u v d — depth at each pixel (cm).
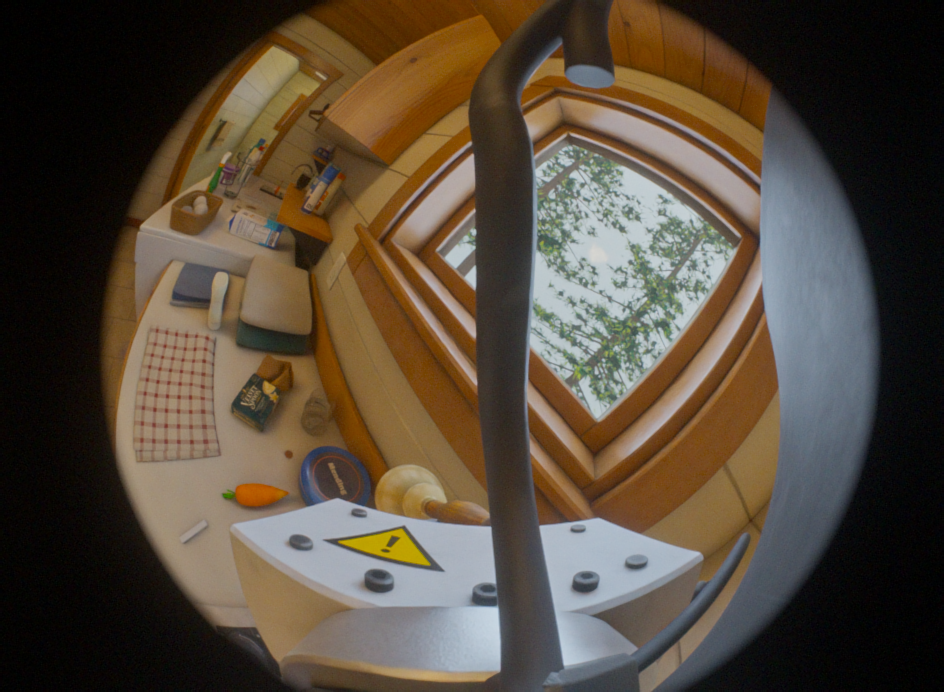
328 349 50.5
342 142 61.4
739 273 23.9
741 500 13.8
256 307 33.6
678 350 30.3
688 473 18.3
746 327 17.3
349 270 53.4
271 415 32.4
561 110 36.8
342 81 60.9
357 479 35.4
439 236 54.0
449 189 45.6
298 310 45.9
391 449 40.4
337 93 70.2
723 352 19.4
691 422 19.9
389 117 39.1
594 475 27.3
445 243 54.4
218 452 16.2
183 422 10.9
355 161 75.0
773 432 12.8
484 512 10.4
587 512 22.0
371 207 54.2
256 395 29.1
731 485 15.4
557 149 45.9
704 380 20.5
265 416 28.7
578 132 39.7
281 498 22.8
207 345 22.2
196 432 13.1
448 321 37.0
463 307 47.7
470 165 42.7
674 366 30.4
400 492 17.3
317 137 98.8
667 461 19.9
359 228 45.8
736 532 12.0
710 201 25.7
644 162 32.6
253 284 34.3
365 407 44.6
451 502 12.3
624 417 33.5
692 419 20.1
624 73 22.0
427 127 49.5
